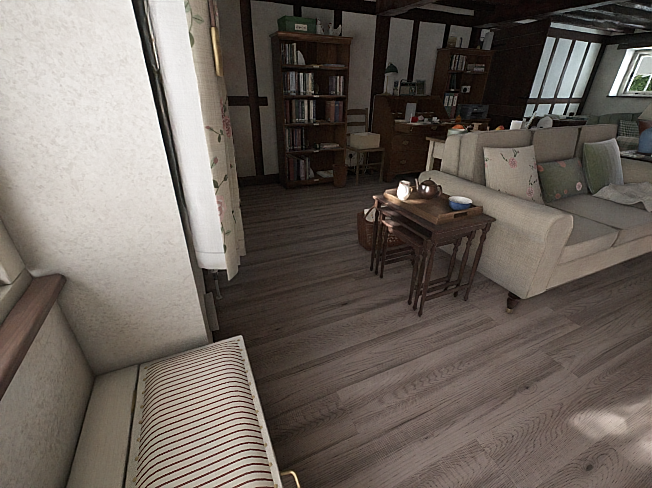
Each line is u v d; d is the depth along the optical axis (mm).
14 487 450
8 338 478
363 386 1287
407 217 1599
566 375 1352
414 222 1659
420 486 966
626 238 1807
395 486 965
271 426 1130
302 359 1410
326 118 3758
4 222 577
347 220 2899
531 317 1695
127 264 704
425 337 1547
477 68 4271
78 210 619
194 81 605
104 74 547
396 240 2403
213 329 1206
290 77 3282
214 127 625
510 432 1123
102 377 780
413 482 976
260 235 2579
